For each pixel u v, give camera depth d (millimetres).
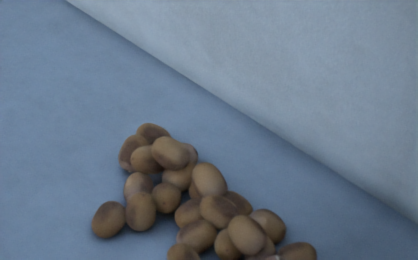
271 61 1867
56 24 2265
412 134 1668
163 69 2125
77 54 2178
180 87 2077
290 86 1858
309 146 1893
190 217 1746
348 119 1775
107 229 1743
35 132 1991
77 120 2013
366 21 1635
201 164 1765
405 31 1579
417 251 1708
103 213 1750
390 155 1732
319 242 1737
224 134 1962
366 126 1747
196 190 1759
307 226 1767
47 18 2285
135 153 1824
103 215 1748
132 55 2166
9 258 1742
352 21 1660
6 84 2110
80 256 1739
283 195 1828
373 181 1796
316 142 1872
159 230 1777
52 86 2098
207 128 1977
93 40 2213
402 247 1717
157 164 1820
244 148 1929
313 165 1884
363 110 1735
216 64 2002
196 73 2069
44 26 2262
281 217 1787
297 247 1661
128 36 2202
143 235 1770
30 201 1846
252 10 1844
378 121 1718
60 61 2162
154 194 1775
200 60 2038
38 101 2063
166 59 2129
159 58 2148
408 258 1697
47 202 1842
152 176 1882
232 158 1909
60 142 1965
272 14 1806
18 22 2278
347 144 1807
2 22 2281
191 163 1825
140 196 1747
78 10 2303
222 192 1750
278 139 1943
